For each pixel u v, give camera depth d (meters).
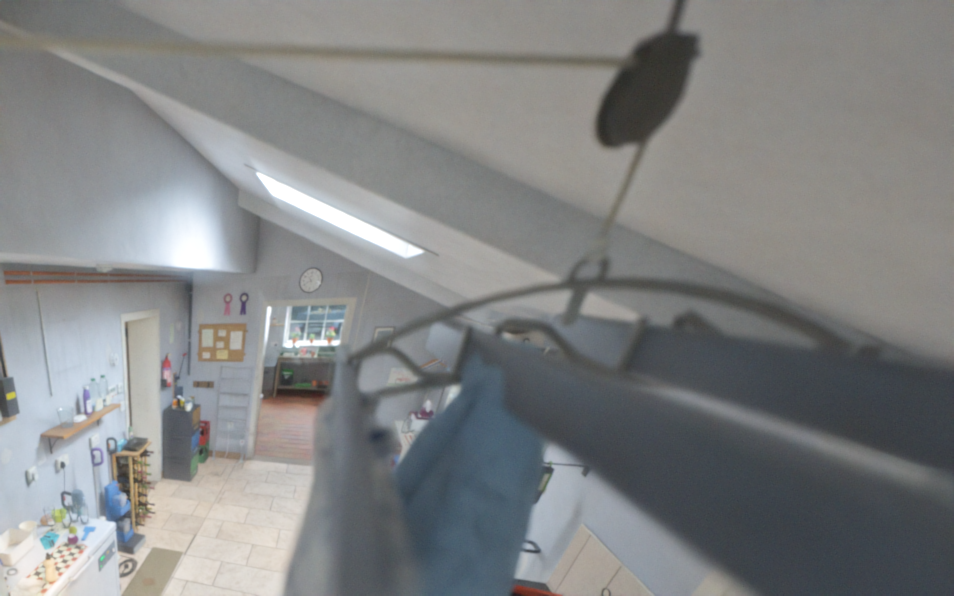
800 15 0.309
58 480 3.294
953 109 0.322
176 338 5.304
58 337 2.976
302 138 0.903
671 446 0.177
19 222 1.261
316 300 4.855
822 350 0.263
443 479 0.419
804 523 0.126
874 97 0.341
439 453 0.444
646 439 0.191
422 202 0.881
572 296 0.411
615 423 0.213
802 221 0.534
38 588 2.271
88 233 1.611
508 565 0.383
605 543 1.723
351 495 0.204
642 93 0.329
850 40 0.310
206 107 0.938
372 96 0.762
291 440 6.803
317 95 0.863
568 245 0.832
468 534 0.365
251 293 5.086
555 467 2.158
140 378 4.981
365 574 0.149
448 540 0.375
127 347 4.922
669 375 0.365
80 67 1.403
